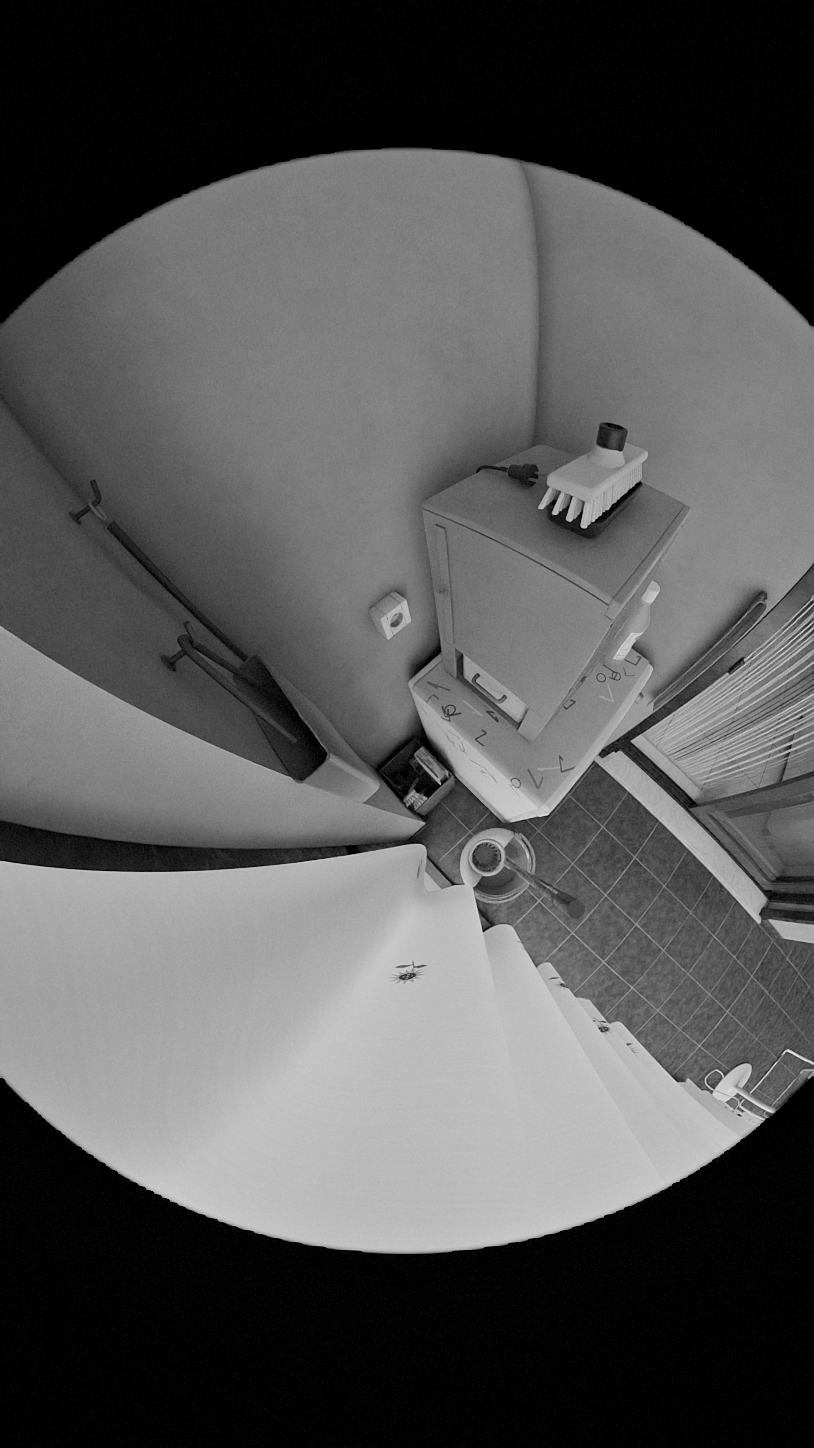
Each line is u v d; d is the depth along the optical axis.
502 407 0.487
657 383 0.296
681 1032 0.689
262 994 0.081
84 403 0.128
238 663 0.464
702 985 0.787
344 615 0.644
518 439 0.587
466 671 0.797
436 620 0.915
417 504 0.560
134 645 0.168
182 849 0.225
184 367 0.175
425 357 0.326
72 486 0.178
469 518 0.376
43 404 0.093
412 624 0.843
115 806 0.150
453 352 0.338
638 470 0.315
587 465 0.278
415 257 0.172
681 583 0.577
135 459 0.214
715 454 0.313
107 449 0.182
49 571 0.102
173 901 0.065
